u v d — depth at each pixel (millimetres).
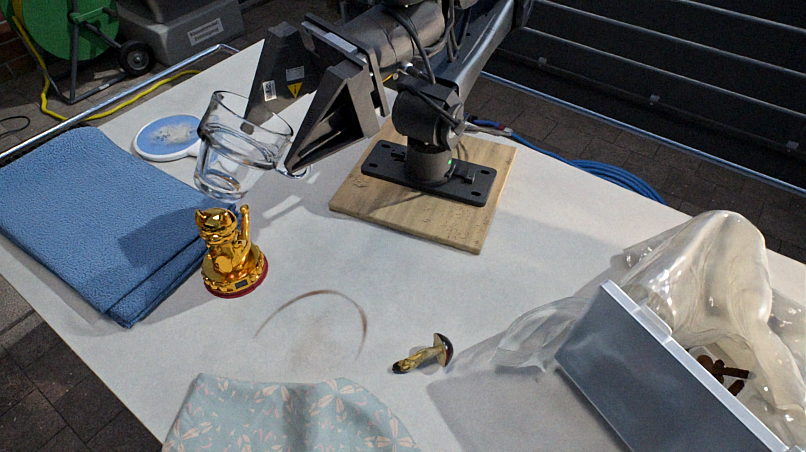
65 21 2011
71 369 1324
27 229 611
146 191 658
